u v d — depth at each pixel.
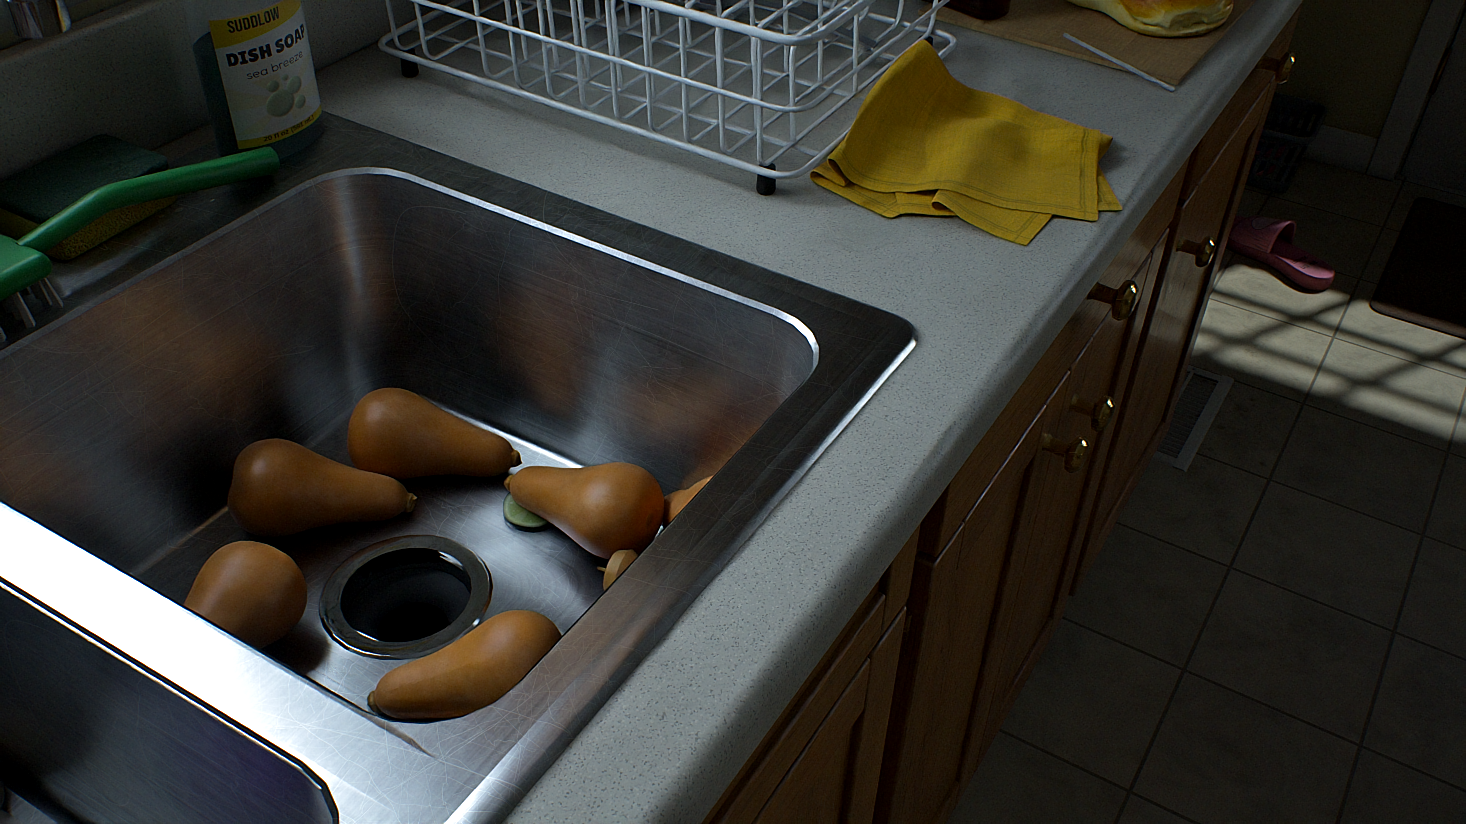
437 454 0.942
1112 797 1.629
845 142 0.933
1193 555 1.957
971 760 1.458
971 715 1.376
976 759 1.489
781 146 0.982
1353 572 1.939
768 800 0.800
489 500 0.956
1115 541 1.975
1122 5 1.145
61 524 0.830
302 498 0.890
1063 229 0.902
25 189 0.836
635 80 1.009
